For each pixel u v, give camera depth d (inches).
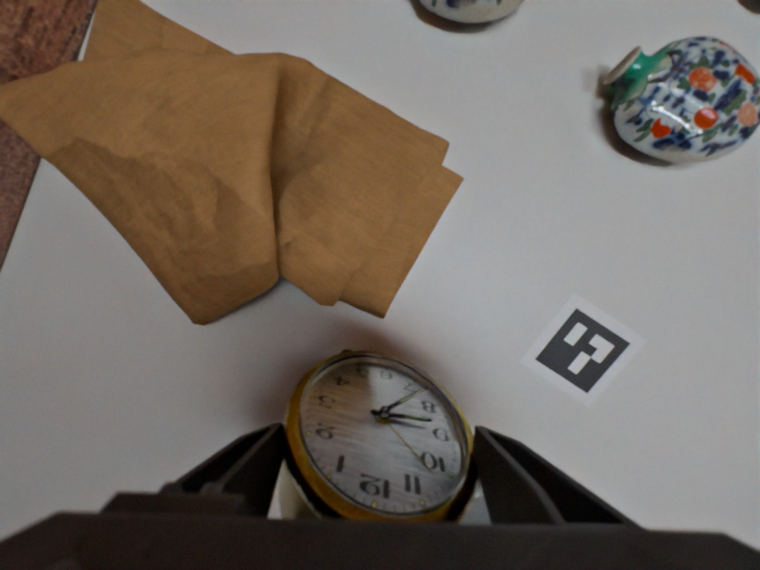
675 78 4.35
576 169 5.47
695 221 5.44
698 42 4.32
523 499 2.60
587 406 6.09
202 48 5.64
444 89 5.45
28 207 6.45
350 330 6.27
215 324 6.50
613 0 5.04
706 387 5.85
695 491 6.18
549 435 6.26
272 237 4.93
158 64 4.24
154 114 4.34
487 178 5.61
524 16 5.18
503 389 6.19
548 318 5.90
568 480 2.86
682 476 6.15
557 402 6.14
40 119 4.47
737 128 4.39
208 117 4.22
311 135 5.36
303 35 5.51
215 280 5.09
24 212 6.47
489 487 3.39
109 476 7.31
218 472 3.24
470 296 5.96
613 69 4.95
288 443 3.52
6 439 7.40
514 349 6.05
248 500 2.95
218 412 6.81
